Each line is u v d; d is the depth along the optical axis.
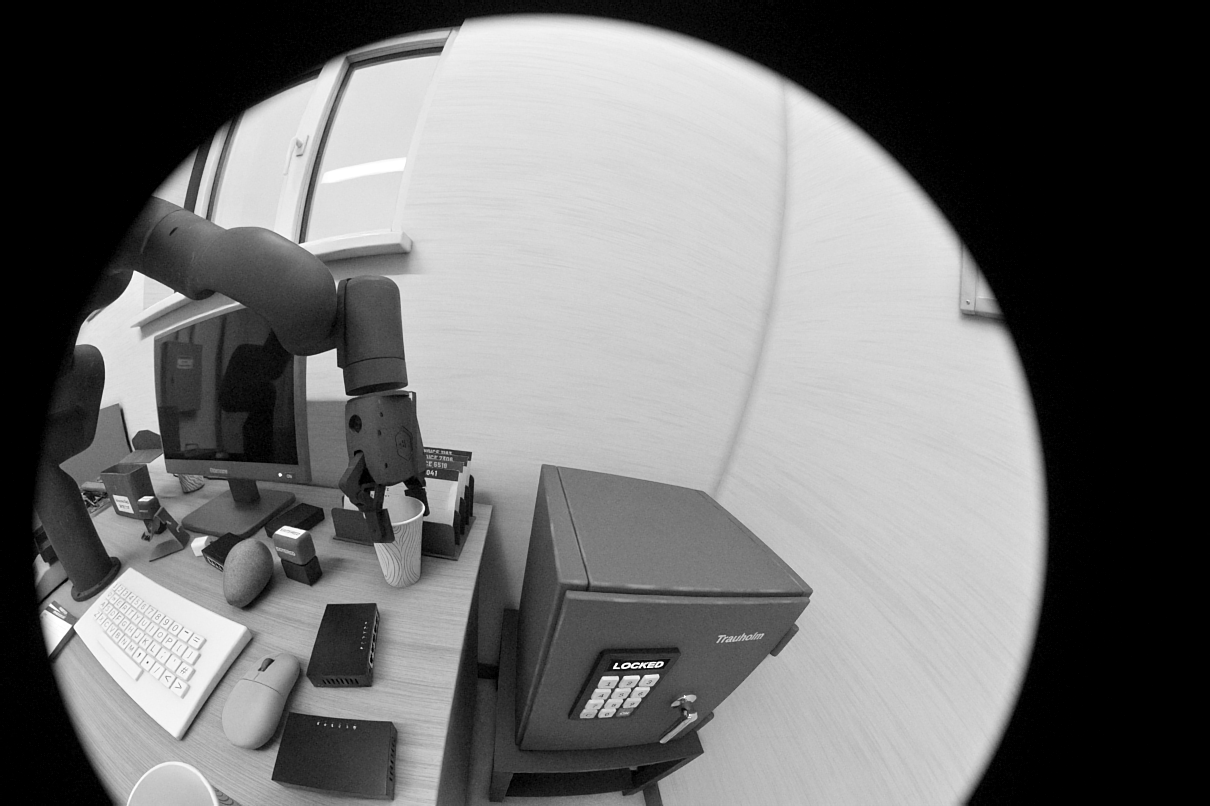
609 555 0.303
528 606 0.499
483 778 0.683
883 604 0.226
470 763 0.717
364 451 0.262
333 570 0.368
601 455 0.603
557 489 0.446
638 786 0.607
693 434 0.581
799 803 0.240
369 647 0.256
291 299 0.149
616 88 0.179
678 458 0.609
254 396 0.321
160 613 0.177
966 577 0.114
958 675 0.097
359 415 0.251
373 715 0.215
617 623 0.271
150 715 0.097
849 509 0.300
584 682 0.326
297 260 0.137
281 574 0.333
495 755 0.445
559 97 0.202
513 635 0.716
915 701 0.142
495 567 0.742
